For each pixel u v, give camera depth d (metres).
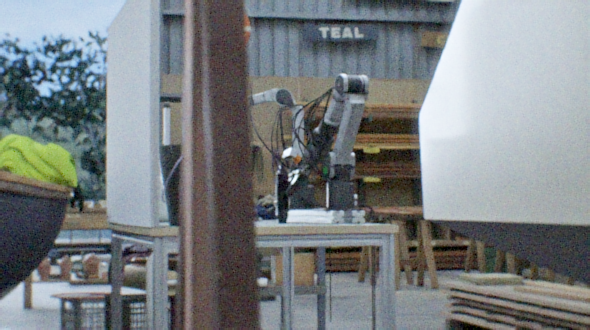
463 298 7.668
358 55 15.417
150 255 5.452
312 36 15.092
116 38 4.186
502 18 2.155
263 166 14.747
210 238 1.108
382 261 3.449
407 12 15.582
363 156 15.008
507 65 2.143
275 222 4.130
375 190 15.079
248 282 1.079
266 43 15.117
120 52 4.051
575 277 2.757
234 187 1.106
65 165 4.523
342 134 3.760
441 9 15.727
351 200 3.792
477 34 2.307
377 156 15.116
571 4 1.826
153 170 3.276
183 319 1.336
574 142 1.859
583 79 1.804
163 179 3.515
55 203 4.260
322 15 15.158
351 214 3.727
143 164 3.407
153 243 3.301
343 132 3.756
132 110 3.688
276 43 15.149
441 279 13.078
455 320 7.619
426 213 2.725
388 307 3.447
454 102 2.481
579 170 1.848
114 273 4.411
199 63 1.209
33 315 9.069
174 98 4.513
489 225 2.364
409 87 15.278
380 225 3.439
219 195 1.100
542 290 6.594
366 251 12.586
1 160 4.455
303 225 3.470
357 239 3.436
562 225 1.953
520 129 2.095
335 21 15.348
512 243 2.540
